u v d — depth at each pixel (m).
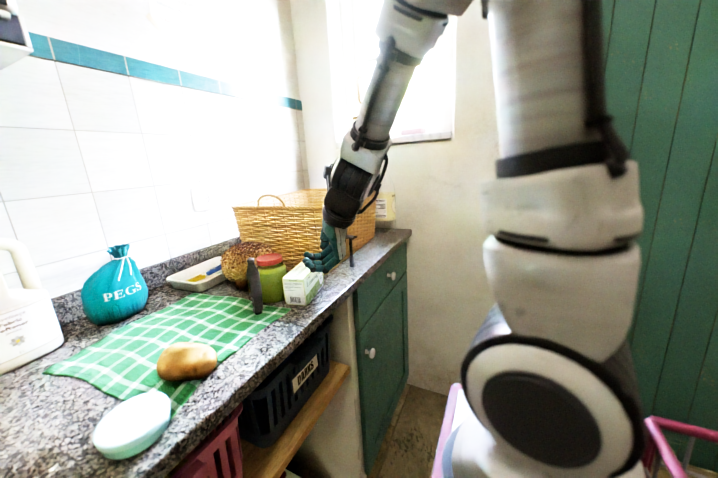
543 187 0.192
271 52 1.263
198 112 0.964
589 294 0.187
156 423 0.359
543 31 0.187
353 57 1.417
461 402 0.442
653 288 1.020
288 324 0.619
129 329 0.638
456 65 1.117
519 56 0.199
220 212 1.062
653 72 0.890
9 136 0.594
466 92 1.125
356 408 0.975
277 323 0.625
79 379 0.492
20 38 0.488
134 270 0.707
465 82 1.118
